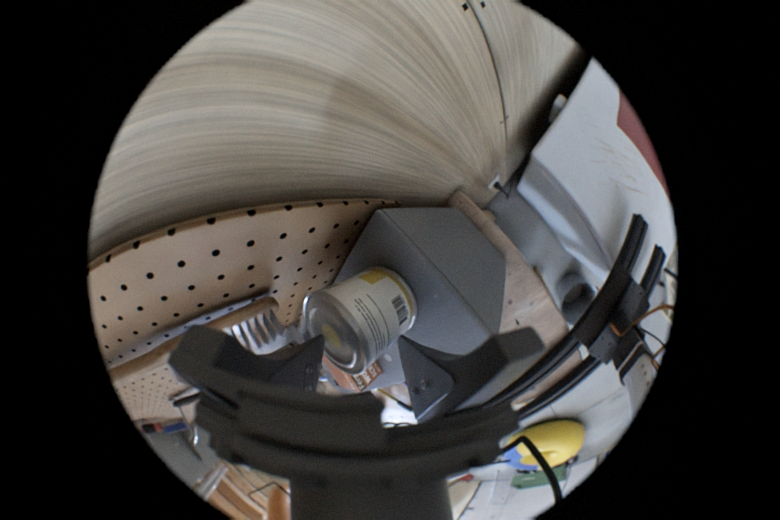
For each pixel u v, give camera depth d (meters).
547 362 0.287
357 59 0.061
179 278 0.065
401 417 0.781
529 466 0.697
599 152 0.142
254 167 0.084
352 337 0.114
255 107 0.055
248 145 0.070
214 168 0.063
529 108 0.243
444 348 0.157
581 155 0.185
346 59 0.058
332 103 0.083
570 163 0.214
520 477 0.773
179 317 0.078
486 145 0.286
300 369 0.082
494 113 0.196
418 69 0.085
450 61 0.084
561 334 0.283
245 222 0.086
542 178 0.342
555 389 0.278
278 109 0.065
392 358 0.206
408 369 0.115
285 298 0.193
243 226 0.087
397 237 0.158
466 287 0.157
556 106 0.185
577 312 0.691
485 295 0.169
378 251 0.175
